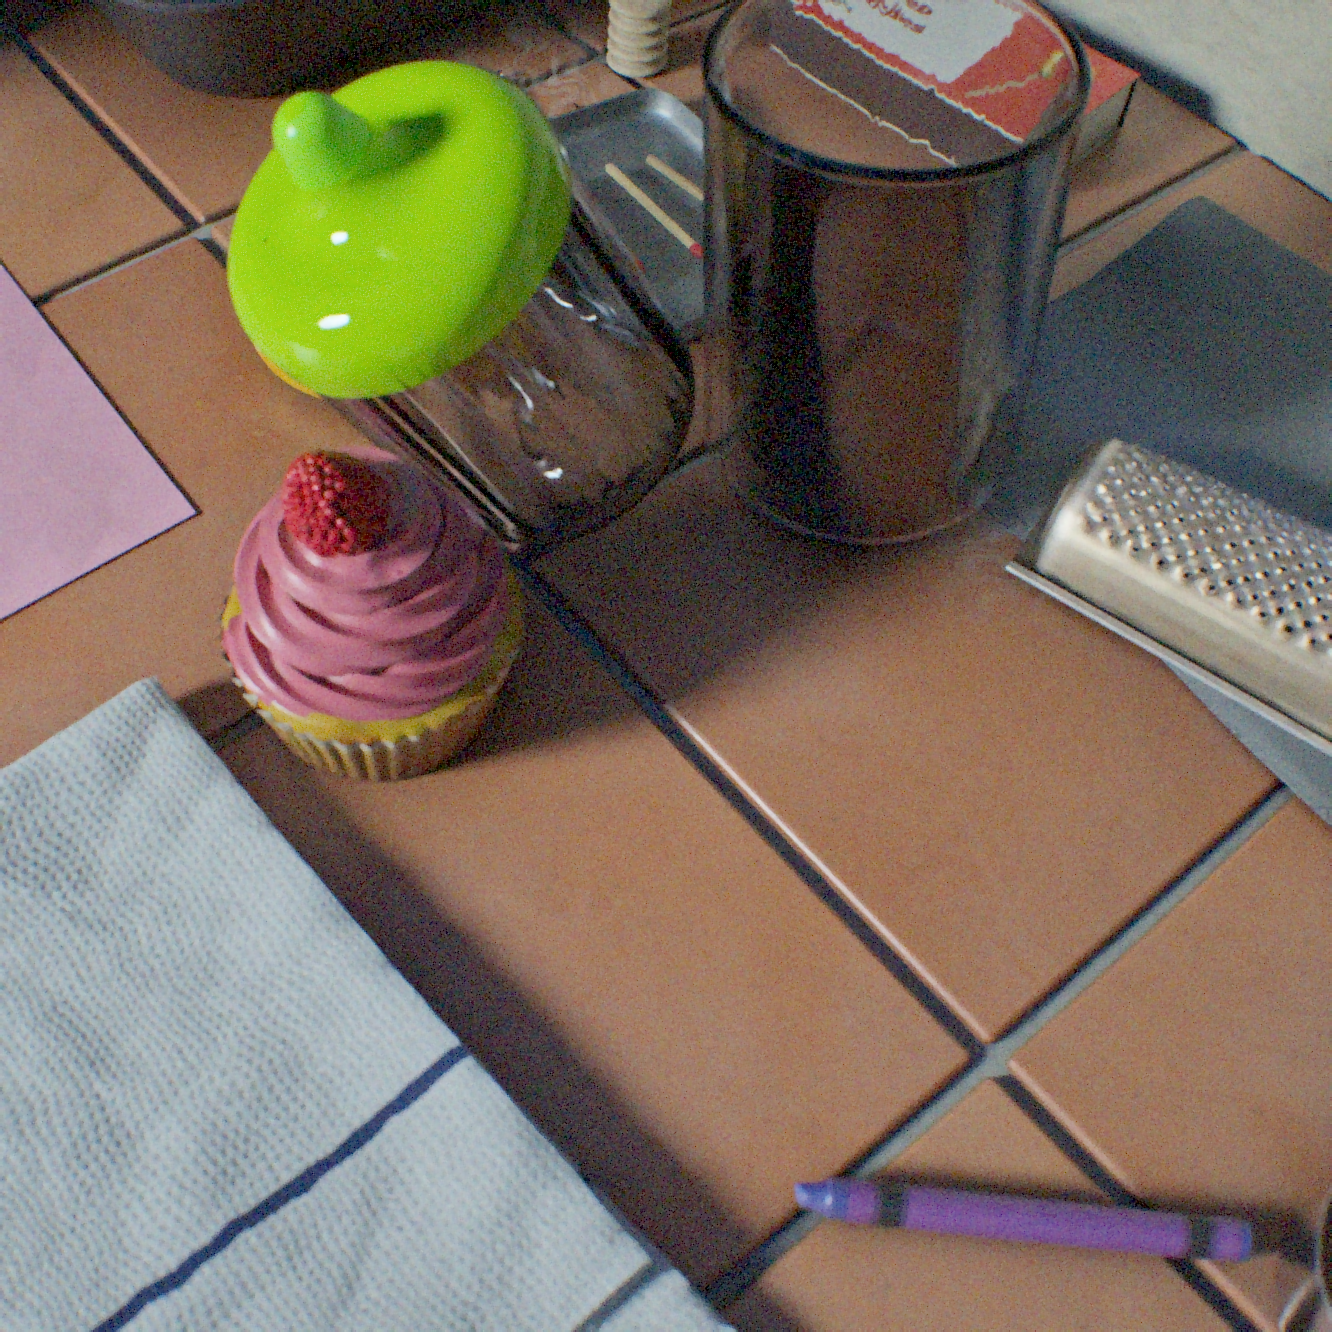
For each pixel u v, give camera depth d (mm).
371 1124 284
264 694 308
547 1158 276
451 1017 303
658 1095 296
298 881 307
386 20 476
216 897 308
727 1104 295
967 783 341
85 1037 290
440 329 283
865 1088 299
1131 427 407
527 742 342
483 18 512
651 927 317
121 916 306
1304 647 342
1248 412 414
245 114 473
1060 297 437
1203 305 437
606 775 338
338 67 484
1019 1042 309
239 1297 263
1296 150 486
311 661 303
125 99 476
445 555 306
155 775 320
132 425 392
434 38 503
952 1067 302
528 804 332
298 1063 290
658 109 478
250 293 296
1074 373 418
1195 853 334
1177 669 360
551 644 358
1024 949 318
